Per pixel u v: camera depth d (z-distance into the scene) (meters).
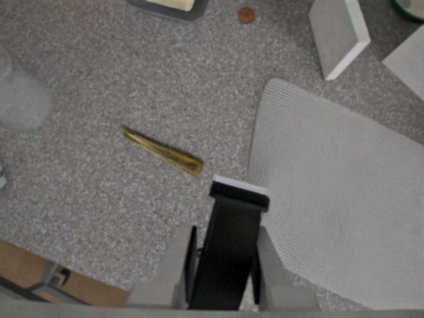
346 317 0.077
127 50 0.438
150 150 0.407
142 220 0.399
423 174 0.408
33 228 0.396
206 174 0.410
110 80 0.430
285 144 0.413
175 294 0.095
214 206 0.207
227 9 0.450
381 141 0.419
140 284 0.098
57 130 0.418
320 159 0.414
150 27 0.444
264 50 0.440
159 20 0.446
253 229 0.126
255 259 0.123
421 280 0.385
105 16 0.446
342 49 0.366
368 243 0.392
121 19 0.446
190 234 0.138
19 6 0.449
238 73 0.434
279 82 0.432
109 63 0.434
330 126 0.417
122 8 0.449
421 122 0.425
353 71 0.436
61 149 0.413
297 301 0.091
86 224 0.397
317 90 0.431
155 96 0.427
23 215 0.398
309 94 0.426
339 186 0.407
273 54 0.439
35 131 0.417
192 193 0.405
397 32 0.448
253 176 0.410
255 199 0.144
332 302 0.384
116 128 0.419
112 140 0.416
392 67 0.430
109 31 0.442
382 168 0.409
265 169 0.411
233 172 0.410
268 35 0.444
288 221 0.399
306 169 0.408
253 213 0.131
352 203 0.402
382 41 0.444
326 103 0.424
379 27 0.448
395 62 0.418
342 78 0.434
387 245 0.392
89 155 0.412
